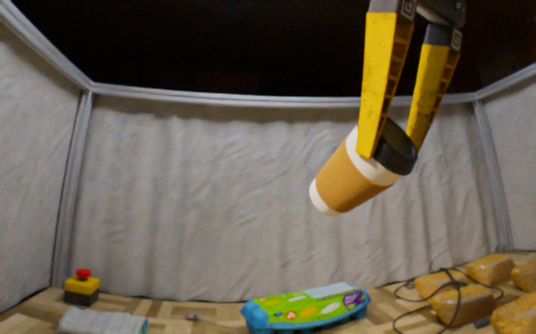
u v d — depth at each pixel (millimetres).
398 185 850
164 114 886
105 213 695
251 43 3765
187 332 441
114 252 638
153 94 878
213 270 662
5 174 461
